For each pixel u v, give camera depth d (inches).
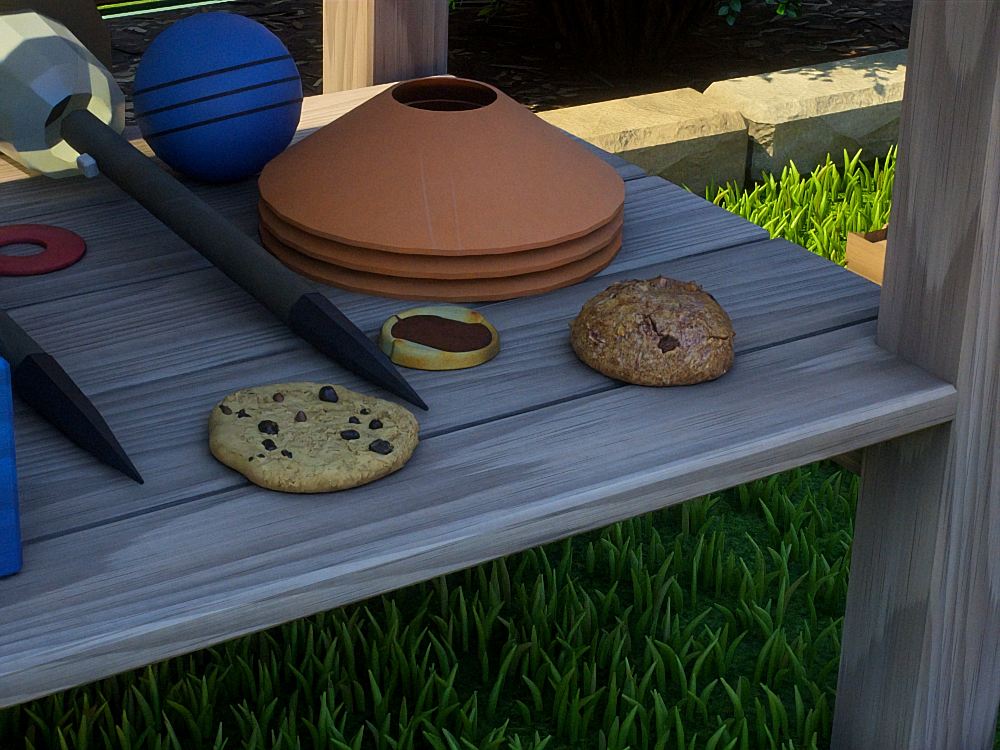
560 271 44.20
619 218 45.80
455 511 35.68
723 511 55.92
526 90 86.17
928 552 42.12
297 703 47.59
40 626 32.18
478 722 47.15
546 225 43.61
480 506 35.86
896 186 40.74
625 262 45.43
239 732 46.54
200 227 43.47
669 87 87.07
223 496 35.89
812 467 58.25
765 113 75.84
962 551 42.24
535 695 47.46
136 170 45.43
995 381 40.93
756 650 50.08
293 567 33.92
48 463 36.72
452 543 35.03
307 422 37.41
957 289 39.99
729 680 48.93
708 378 40.14
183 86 46.68
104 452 36.40
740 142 74.80
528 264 43.47
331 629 49.43
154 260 44.72
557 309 43.13
